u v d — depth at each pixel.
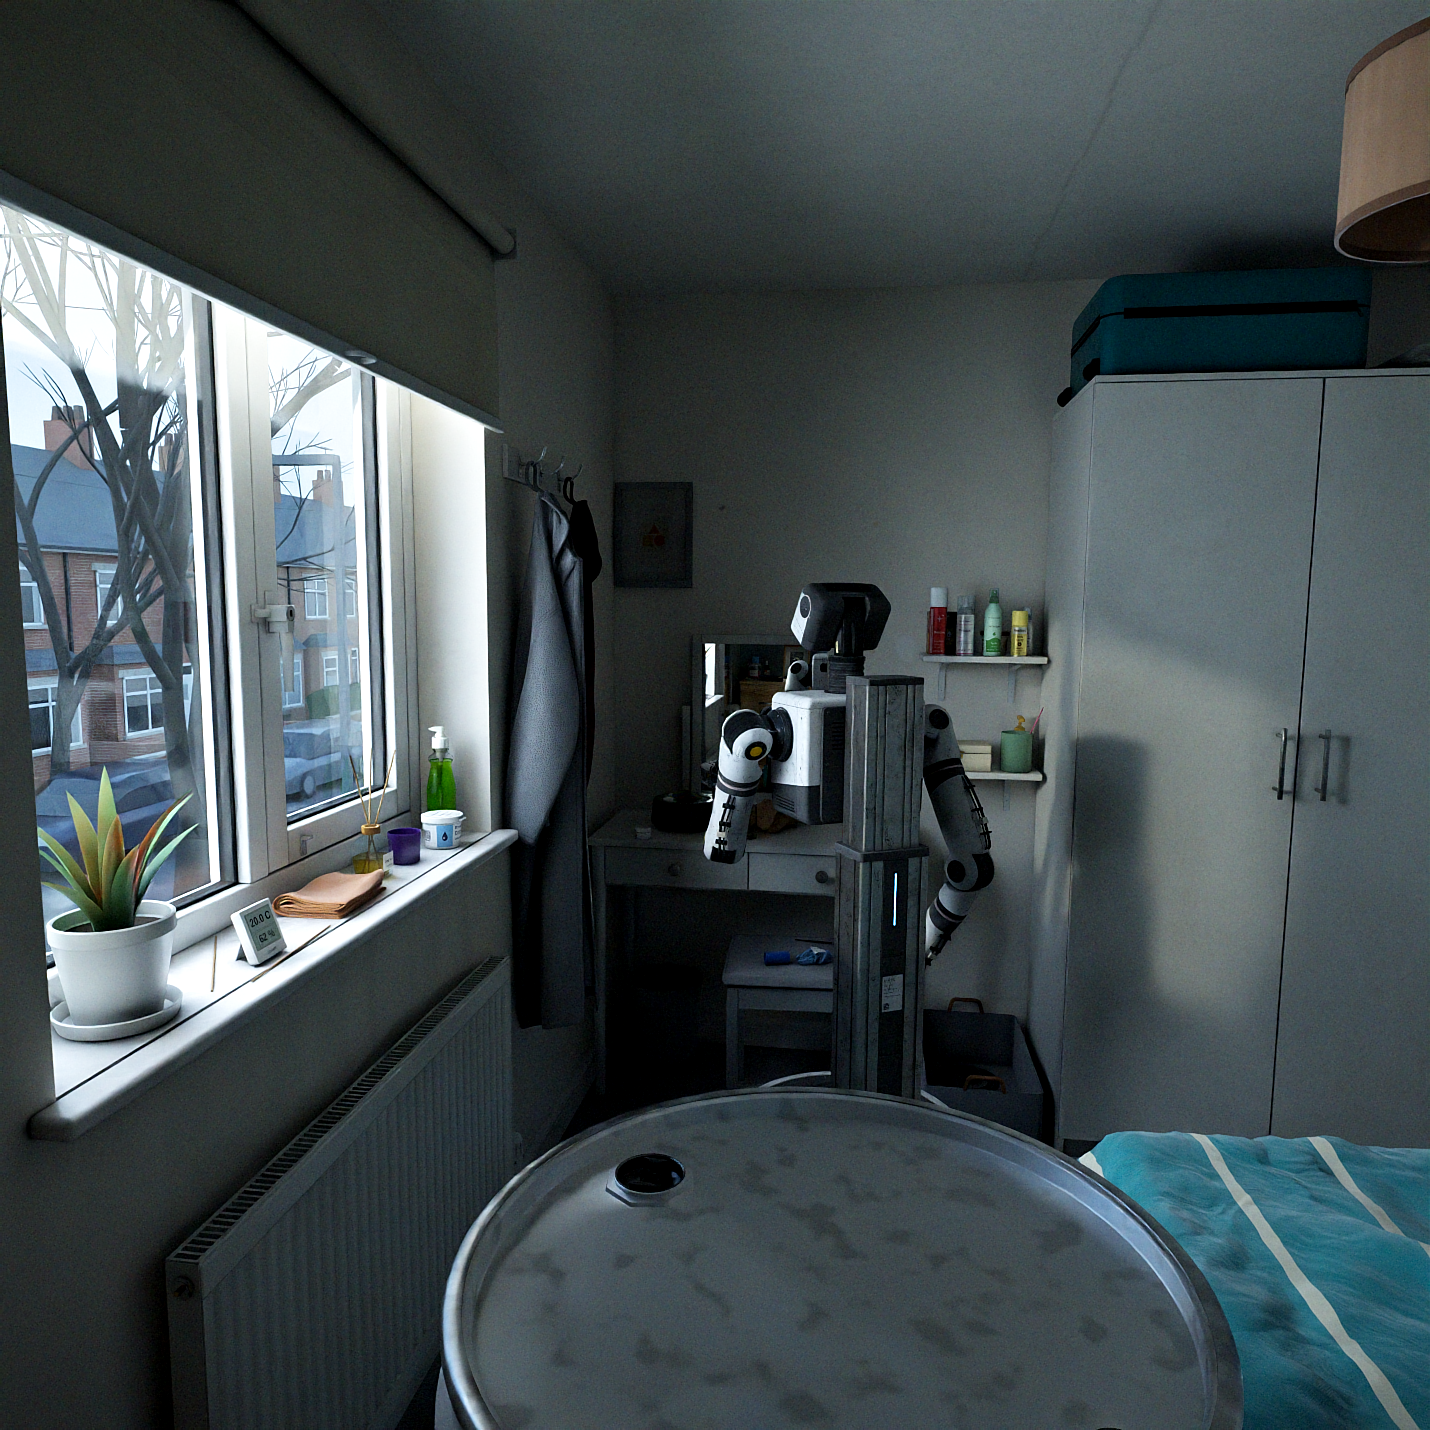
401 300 1.677
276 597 1.651
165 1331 1.188
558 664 2.241
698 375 3.104
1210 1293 0.827
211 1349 1.153
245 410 1.556
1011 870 3.129
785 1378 0.768
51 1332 1.018
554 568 2.271
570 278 2.673
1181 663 2.441
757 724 2.145
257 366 1.585
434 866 1.909
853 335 3.024
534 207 2.378
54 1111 0.990
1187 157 2.115
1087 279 2.912
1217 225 2.493
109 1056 1.109
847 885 2.096
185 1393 1.151
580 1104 2.906
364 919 1.590
